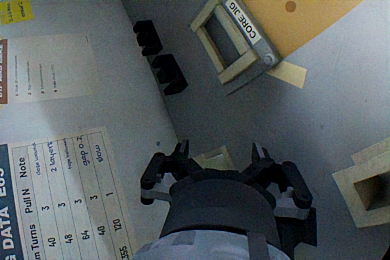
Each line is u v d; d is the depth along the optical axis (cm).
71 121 36.6
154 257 7.0
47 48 44.0
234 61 21.4
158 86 40.9
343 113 10.6
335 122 11.2
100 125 36.6
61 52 43.7
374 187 6.9
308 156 13.4
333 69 11.4
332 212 10.3
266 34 17.6
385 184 6.6
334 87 11.4
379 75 7.9
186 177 16.3
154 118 37.8
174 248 6.9
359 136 9.2
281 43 16.1
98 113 37.7
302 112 14.3
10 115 36.4
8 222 27.5
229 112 23.7
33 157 32.9
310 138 13.4
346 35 10.1
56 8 50.3
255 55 18.0
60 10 50.1
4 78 39.9
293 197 10.4
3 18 47.6
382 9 7.2
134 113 38.1
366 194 6.8
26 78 40.2
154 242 9.1
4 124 35.4
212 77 26.4
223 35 22.6
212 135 26.9
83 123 36.6
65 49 44.1
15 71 40.8
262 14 17.7
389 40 7.0
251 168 14.1
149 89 40.8
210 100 27.1
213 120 26.6
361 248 6.9
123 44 46.1
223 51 22.9
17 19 47.6
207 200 10.2
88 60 43.1
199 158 24.3
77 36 46.0
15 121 35.9
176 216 10.6
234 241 6.1
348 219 8.8
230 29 20.6
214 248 6.0
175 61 34.3
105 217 28.7
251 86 20.2
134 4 46.5
